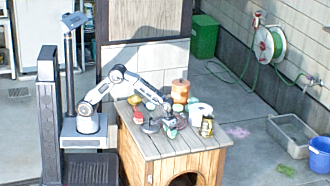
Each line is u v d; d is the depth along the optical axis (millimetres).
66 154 3410
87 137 2994
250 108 4642
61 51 4954
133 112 3216
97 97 2908
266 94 4753
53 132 2930
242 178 3694
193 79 5114
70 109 3167
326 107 3927
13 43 5314
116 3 3070
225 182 3640
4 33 5227
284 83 4441
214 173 3112
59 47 4926
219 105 4660
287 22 4275
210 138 2995
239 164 3848
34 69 4939
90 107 2937
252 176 3722
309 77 3963
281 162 3903
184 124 3121
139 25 3200
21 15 4635
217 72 5301
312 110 4107
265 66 4704
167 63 3417
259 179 3695
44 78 2768
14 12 4607
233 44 5244
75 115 3193
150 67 3382
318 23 3888
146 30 3236
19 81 4858
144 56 3324
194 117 3087
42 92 2794
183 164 2979
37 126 4162
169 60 3411
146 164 2878
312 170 3832
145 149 2855
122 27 3163
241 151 4007
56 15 4758
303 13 4050
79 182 3150
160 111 3247
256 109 4632
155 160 2819
